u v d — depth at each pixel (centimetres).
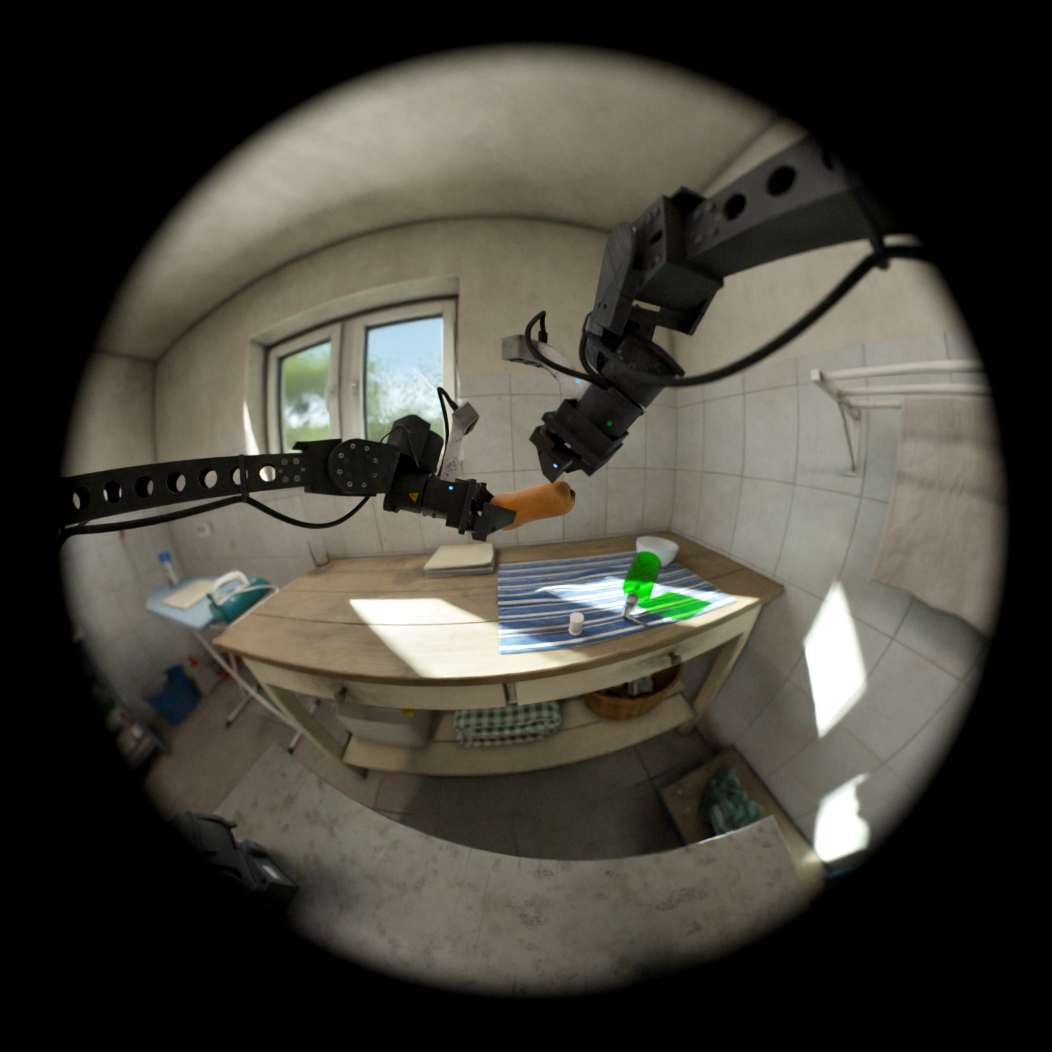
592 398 18.8
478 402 79.4
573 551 87.4
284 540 77.4
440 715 77.1
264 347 57.8
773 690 43.4
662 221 5.7
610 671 42.1
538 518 30.7
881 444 17.2
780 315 31.9
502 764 58.3
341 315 65.8
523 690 39.7
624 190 36.8
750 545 61.2
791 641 41.7
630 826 39.9
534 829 43.2
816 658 32.2
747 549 62.5
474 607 54.4
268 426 71.8
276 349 61.3
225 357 44.1
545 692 40.9
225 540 68.3
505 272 65.0
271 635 33.4
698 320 11.6
